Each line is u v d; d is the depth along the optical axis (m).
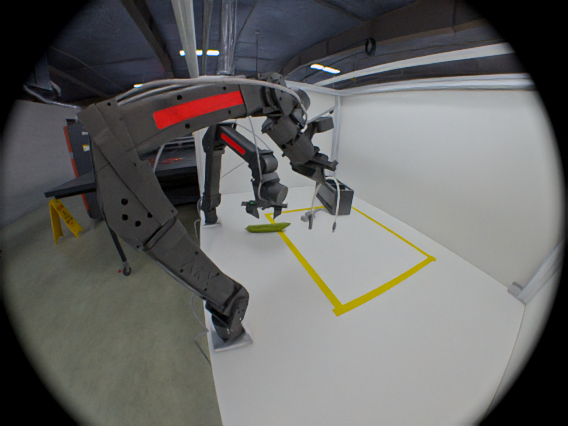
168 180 1.916
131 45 3.643
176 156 1.709
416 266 0.579
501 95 0.351
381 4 2.182
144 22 2.239
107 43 3.105
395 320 0.394
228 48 2.217
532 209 0.334
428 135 0.679
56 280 1.116
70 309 0.915
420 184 0.778
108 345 0.783
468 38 2.179
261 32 4.103
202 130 0.997
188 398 0.641
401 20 2.274
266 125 0.332
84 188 0.891
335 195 0.908
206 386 0.716
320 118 0.360
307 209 1.025
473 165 0.515
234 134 0.568
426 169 0.731
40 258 1.317
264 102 0.246
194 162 1.298
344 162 1.311
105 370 0.646
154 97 0.128
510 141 0.367
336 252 0.674
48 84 2.731
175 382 0.702
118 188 0.116
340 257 0.646
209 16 2.374
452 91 0.511
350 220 0.916
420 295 0.457
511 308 0.334
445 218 0.672
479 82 0.386
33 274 1.093
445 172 0.641
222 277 0.275
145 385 0.646
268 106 0.251
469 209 0.558
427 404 0.202
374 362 0.303
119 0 1.683
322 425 0.205
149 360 0.778
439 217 0.701
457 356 0.268
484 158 0.467
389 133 0.892
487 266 0.491
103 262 1.470
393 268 0.580
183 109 0.155
